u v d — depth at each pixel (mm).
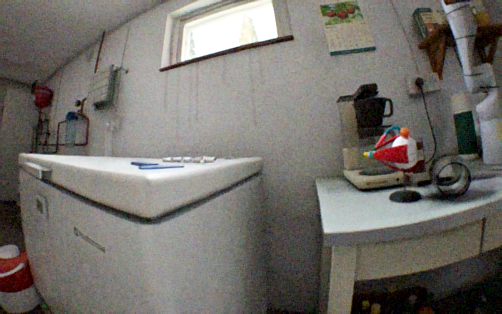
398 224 214
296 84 889
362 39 802
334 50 845
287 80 909
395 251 227
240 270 428
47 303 343
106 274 224
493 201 144
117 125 1267
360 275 239
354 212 311
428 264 193
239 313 372
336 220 292
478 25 422
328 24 879
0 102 1887
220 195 402
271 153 872
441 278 433
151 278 195
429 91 623
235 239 431
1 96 1907
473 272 358
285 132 867
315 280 670
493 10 466
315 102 842
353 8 842
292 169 824
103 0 1233
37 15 1123
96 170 266
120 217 228
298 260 723
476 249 154
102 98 1223
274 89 924
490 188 182
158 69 1247
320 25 895
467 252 162
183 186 284
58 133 1718
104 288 222
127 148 1230
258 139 907
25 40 1367
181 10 1326
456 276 399
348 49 822
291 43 935
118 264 217
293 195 799
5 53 1428
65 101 1852
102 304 220
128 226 219
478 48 534
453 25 381
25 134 1984
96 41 1759
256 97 950
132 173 240
